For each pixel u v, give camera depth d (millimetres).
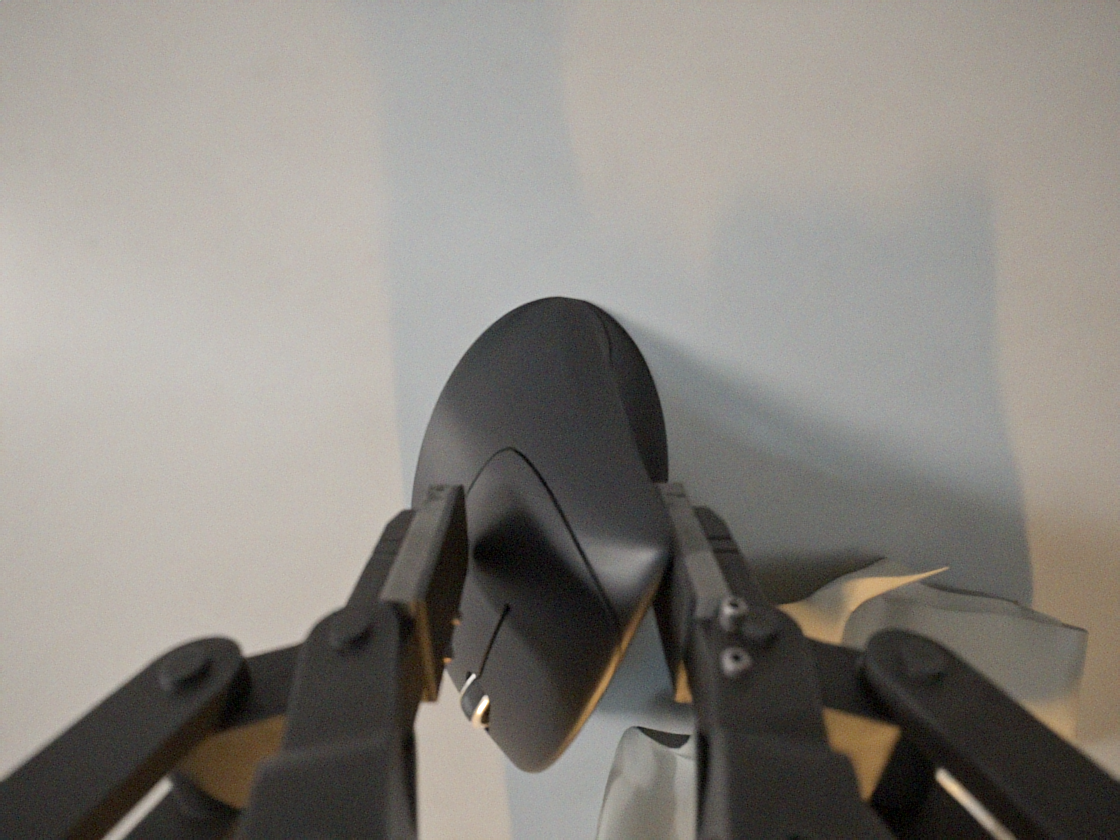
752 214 148
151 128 141
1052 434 159
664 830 151
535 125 143
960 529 163
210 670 65
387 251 147
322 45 139
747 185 147
